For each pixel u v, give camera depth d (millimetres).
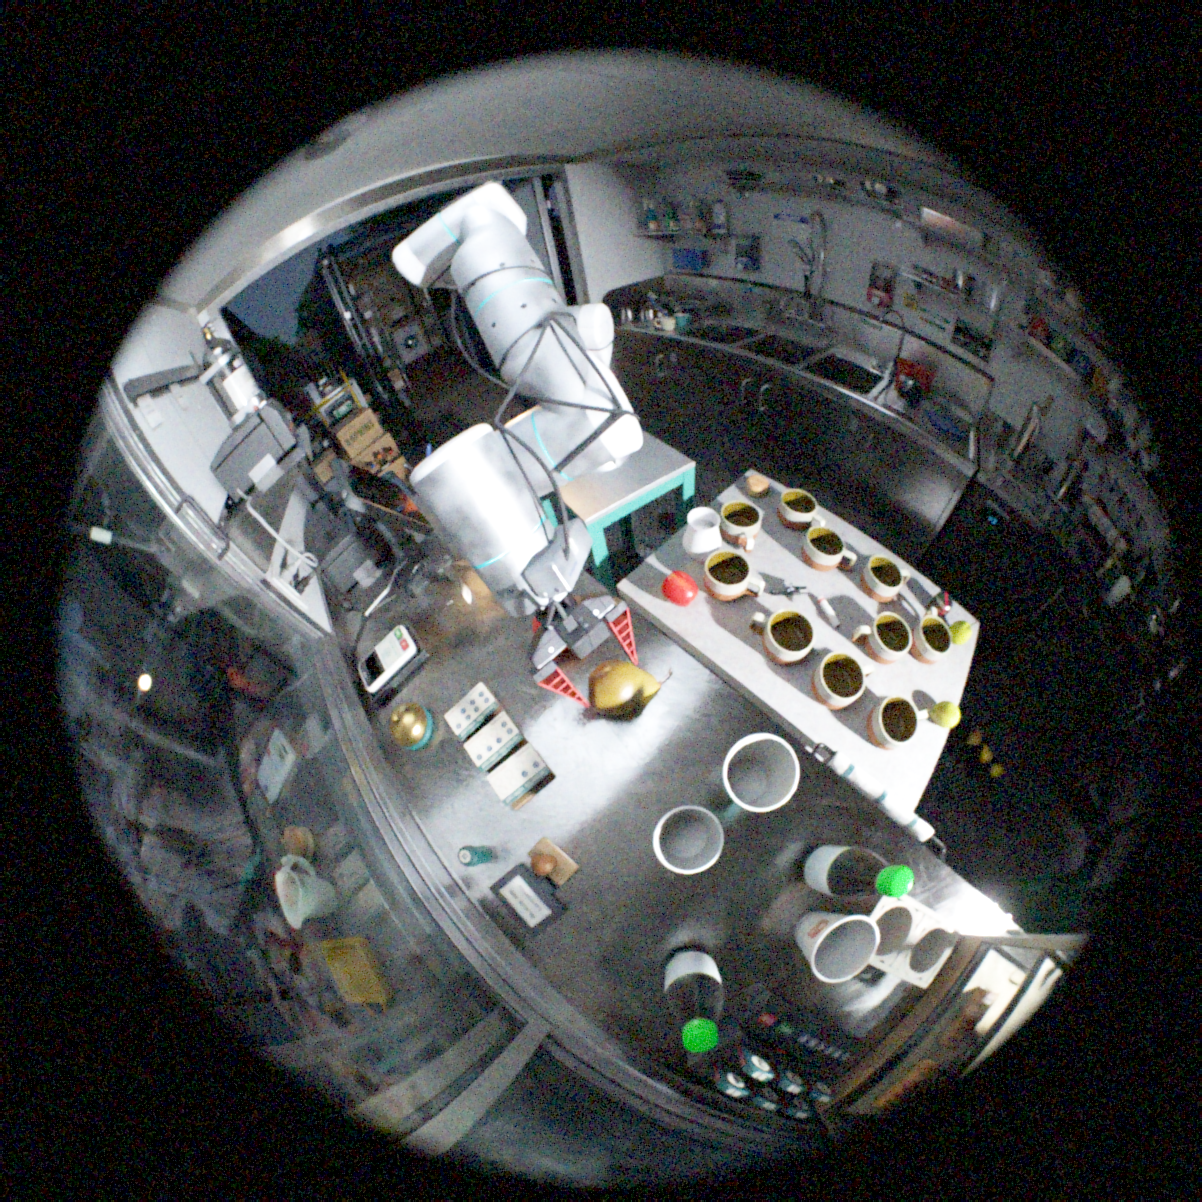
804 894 363
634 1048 240
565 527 340
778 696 691
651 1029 279
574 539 380
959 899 276
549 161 683
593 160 727
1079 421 396
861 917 254
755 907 367
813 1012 249
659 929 370
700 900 385
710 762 485
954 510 1017
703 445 1827
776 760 413
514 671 595
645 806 465
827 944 304
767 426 1437
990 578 958
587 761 507
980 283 447
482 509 312
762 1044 209
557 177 792
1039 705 903
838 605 775
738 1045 217
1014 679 1019
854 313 1057
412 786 504
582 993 322
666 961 342
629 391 1907
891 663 666
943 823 976
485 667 605
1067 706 729
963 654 651
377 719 572
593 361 302
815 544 863
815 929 284
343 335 2666
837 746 618
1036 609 793
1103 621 461
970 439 870
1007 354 585
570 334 292
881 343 1074
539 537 355
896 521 1226
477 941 306
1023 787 891
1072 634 639
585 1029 249
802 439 1345
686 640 787
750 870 397
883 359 1130
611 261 1344
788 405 1273
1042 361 437
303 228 341
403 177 428
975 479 838
